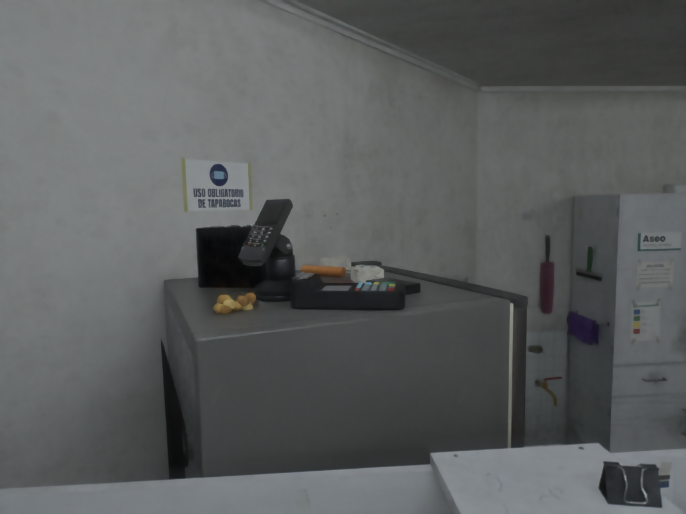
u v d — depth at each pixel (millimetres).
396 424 835
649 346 2654
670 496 722
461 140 2761
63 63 1124
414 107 2345
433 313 847
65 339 1158
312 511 685
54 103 1114
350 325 781
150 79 1292
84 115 1166
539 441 3148
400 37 2023
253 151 1580
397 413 834
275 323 769
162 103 1322
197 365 688
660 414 2701
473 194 2923
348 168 1970
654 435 2712
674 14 1828
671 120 3003
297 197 1749
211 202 1461
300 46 1723
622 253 2587
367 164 2070
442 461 683
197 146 1415
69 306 1161
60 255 1140
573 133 2966
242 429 722
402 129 2272
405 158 2305
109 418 1251
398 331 820
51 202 1119
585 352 2911
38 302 1108
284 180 1694
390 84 2176
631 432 2700
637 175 3023
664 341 2657
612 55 2329
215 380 699
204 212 1445
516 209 2989
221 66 1466
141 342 1309
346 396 790
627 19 1870
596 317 2788
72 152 1149
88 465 1215
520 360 942
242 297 866
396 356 823
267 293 945
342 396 787
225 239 1114
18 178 1065
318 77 1804
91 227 1192
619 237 2577
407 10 1744
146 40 1278
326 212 1877
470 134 2850
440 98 2544
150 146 1302
